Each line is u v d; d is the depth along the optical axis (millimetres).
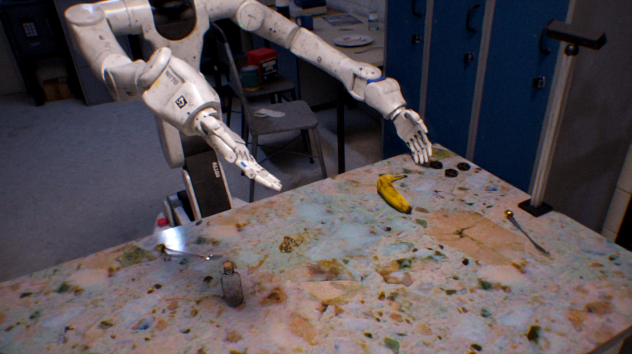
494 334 887
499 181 1342
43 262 2341
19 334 941
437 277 1024
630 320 900
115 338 921
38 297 1028
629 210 1913
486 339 878
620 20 1488
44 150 3423
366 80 1471
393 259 1080
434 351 861
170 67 817
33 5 3843
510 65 1638
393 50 2248
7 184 3024
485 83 1767
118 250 1155
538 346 860
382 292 993
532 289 981
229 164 3114
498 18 1631
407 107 2270
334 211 1253
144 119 3826
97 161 3237
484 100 1795
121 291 1032
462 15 1781
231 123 3678
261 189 2830
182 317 959
